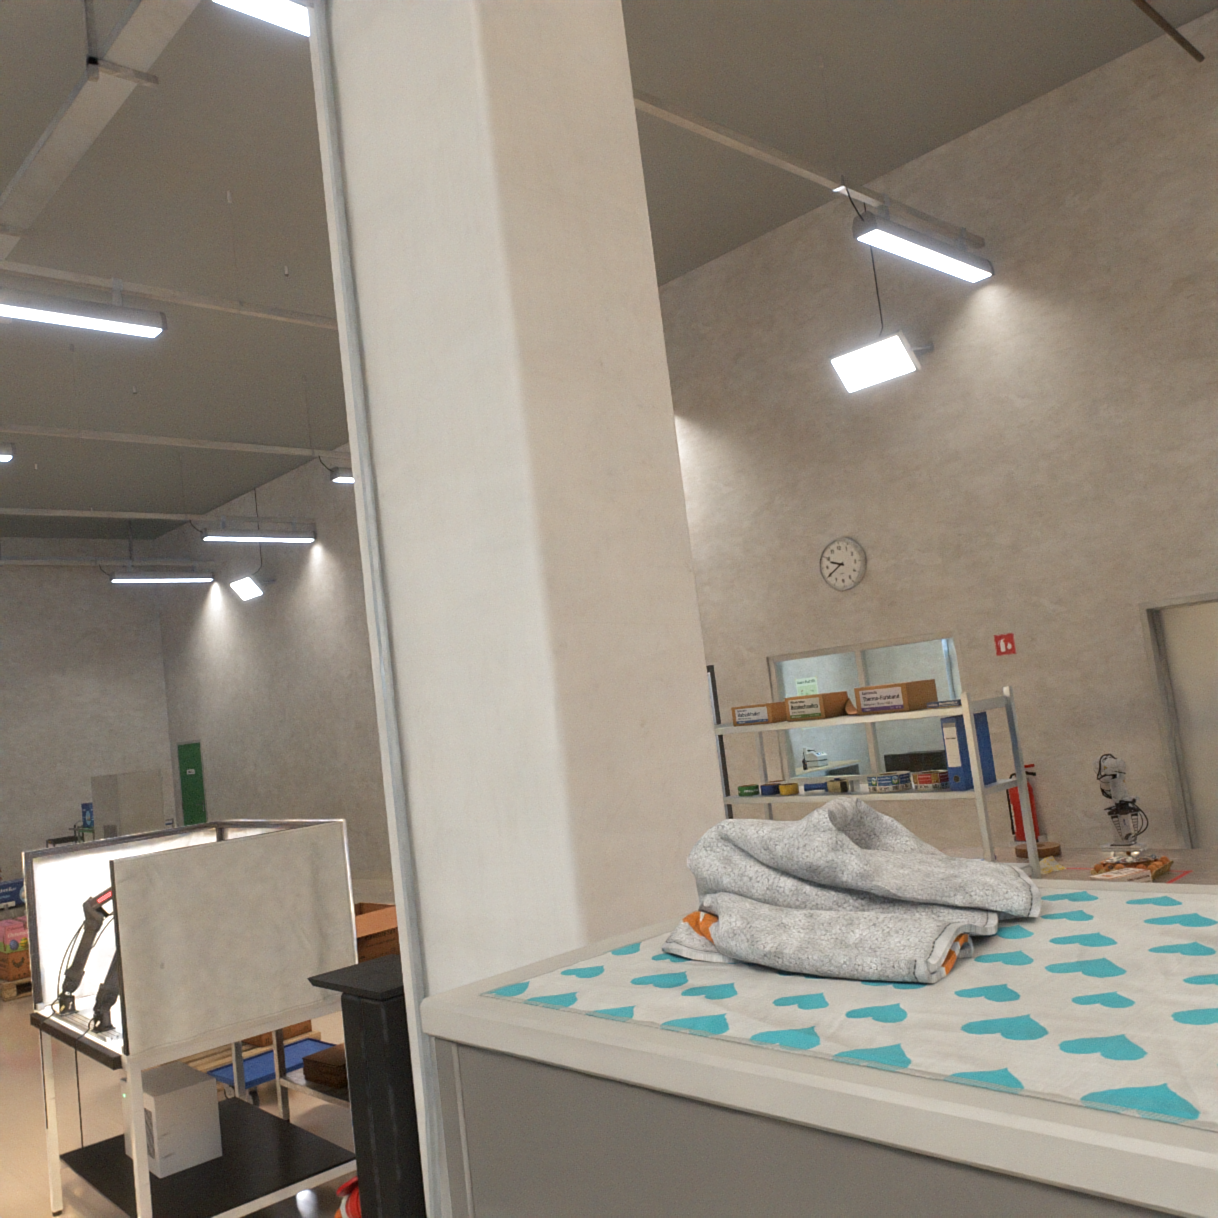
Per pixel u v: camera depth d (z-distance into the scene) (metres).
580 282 1.242
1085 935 0.564
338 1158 4.240
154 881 3.883
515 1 1.238
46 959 4.763
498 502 1.181
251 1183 4.098
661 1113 0.477
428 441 1.274
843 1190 0.409
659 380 1.310
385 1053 1.322
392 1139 1.314
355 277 1.381
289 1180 4.083
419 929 1.311
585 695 1.154
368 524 1.339
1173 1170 0.317
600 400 1.236
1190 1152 0.316
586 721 1.149
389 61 1.314
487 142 1.184
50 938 4.787
